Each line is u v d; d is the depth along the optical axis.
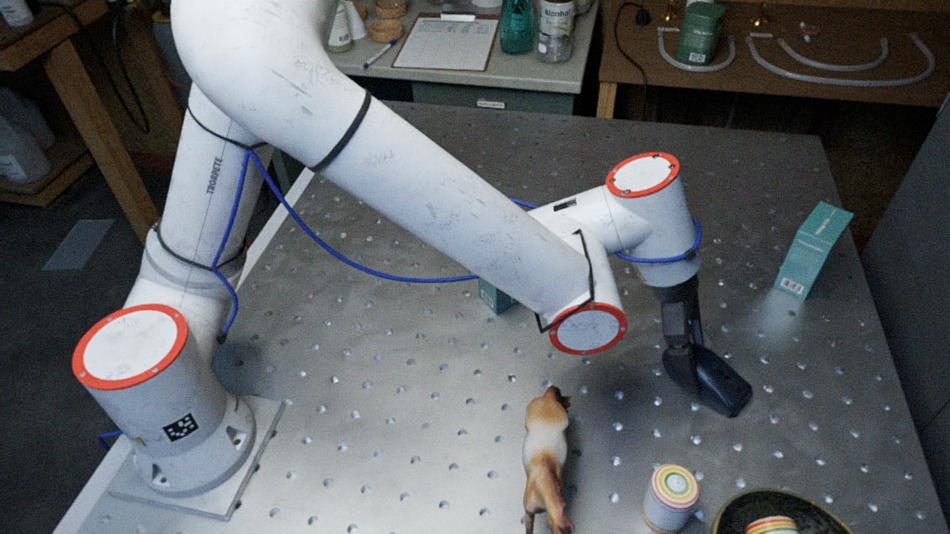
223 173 0.631
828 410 0.832
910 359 1.100
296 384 0.891
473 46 1.524
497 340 0.936
